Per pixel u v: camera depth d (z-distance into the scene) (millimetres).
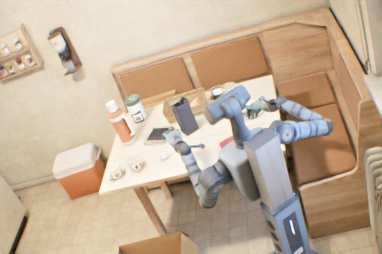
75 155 3758
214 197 1957
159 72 3369
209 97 2871
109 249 3283
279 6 3071
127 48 3353
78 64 3437
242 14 3132
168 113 2734
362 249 2550
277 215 1839
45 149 4025
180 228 3204
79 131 3878
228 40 3197
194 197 3398
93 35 3290
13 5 3131
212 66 3308
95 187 3831
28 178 4269
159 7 3129
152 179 2448
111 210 3613
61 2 3118
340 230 2682
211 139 2538
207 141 2536
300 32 3117
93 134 3892
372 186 2045
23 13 3175
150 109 3026
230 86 2716
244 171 1793
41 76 3534
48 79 3551
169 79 3396
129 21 3208
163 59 3324
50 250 3496
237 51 3222
